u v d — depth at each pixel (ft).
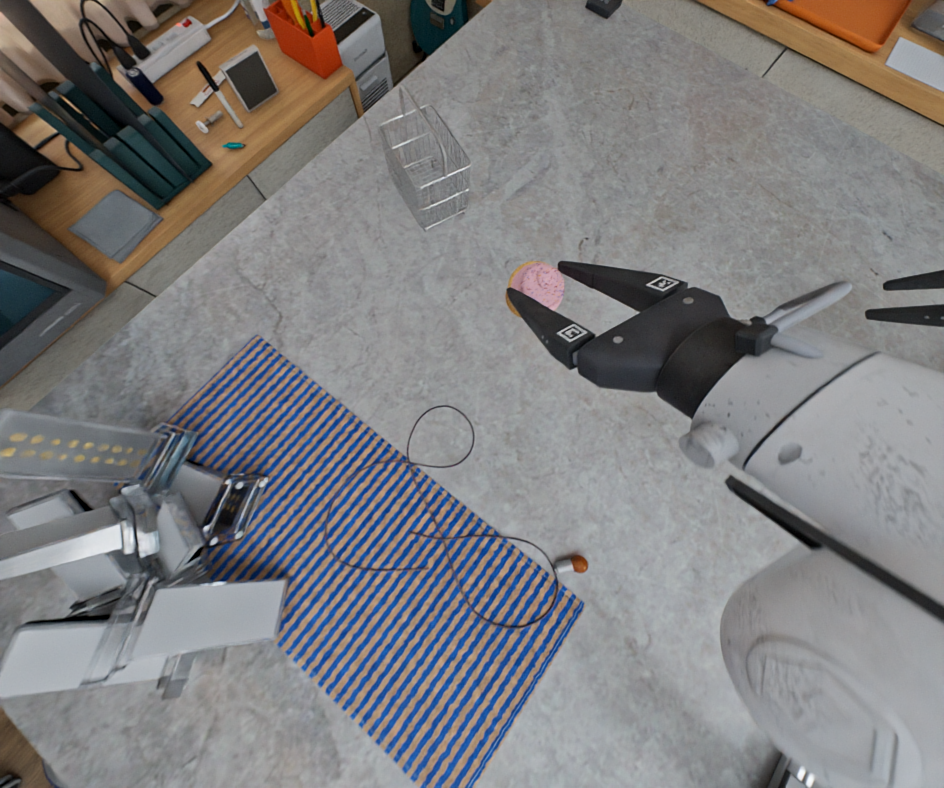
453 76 2.055
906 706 0.313
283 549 1.399
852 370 0.388
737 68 2.120
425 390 1.586
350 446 1.504
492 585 1.383
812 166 1.948
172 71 2.774
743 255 1.796
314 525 1.423
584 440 1.545
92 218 2.374
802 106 2.056
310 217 1.797
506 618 1.356
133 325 1.633
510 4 2.215
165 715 1.268
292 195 1.828
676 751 1.274
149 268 2.497
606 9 2.166
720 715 1.304
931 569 0.316
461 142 1.937
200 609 1.149
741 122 2.015
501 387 1.597
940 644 0.303
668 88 2.068
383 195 1.840
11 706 1.265
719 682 1.330
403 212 1.817
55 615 1.338
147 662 1.143
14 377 2.236
